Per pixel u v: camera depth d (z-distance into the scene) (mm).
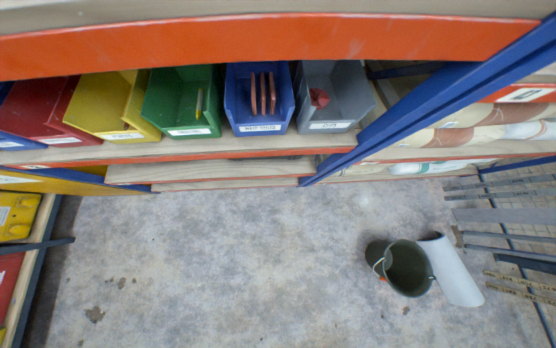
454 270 926
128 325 928
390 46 150
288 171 745
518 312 934
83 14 112
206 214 1141
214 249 1069
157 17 119
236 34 135
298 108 402
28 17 110
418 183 1209
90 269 1023
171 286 998
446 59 165
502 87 204
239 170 746
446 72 206
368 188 1198
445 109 256
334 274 1020
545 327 835
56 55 138
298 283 1006
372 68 489
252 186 1074
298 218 1133
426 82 234
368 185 1205
